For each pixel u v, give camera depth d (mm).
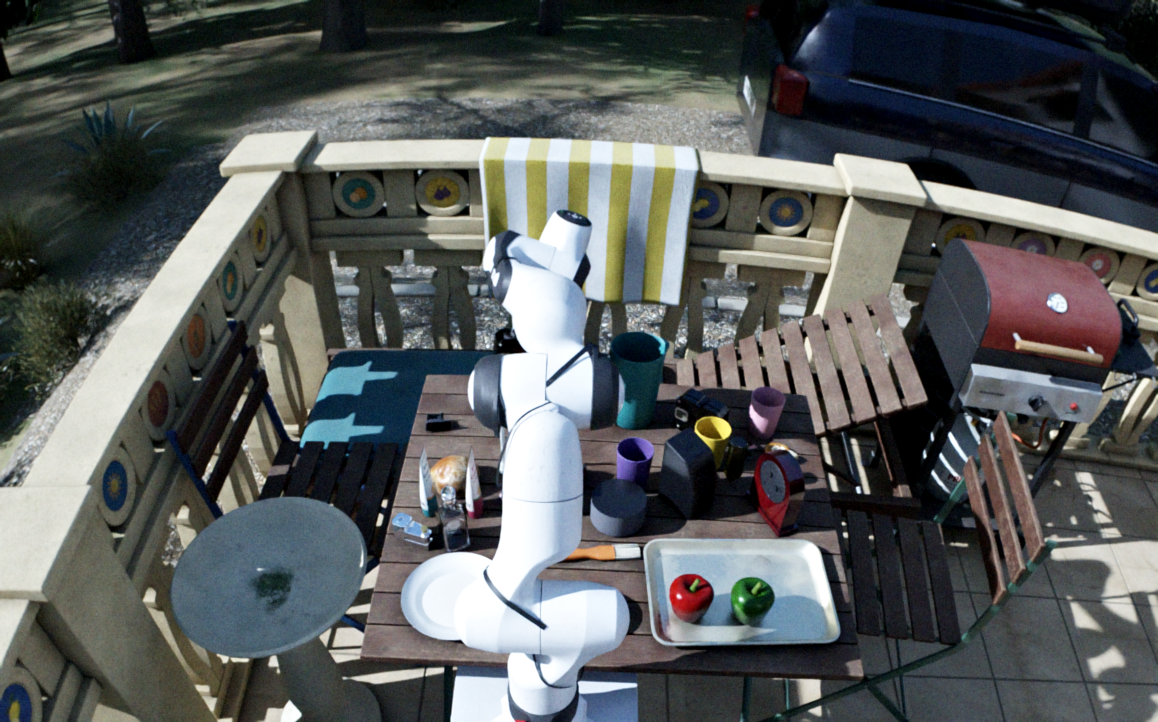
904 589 2621
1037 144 3834
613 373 1136
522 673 1308
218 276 1807
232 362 1817
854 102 3770
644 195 2255
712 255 2435
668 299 2559
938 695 2400
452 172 2223
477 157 2163
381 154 2163
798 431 1900
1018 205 2309
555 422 1083
